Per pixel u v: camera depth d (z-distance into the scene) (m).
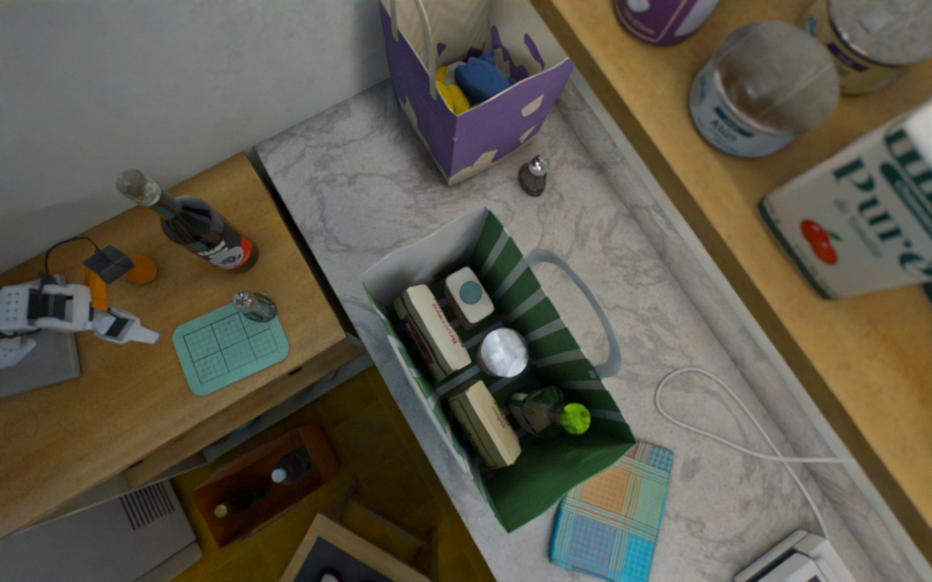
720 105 0.303
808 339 0.306
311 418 1.628
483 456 0.619
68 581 1.025
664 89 0.338
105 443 0.745
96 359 0.769
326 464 1.411
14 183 0.651
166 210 0.573
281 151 0.852
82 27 0.520
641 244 0.844
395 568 1.109
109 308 0.647
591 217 0.850
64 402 0.755
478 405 0.594
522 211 0.847
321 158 0.852
